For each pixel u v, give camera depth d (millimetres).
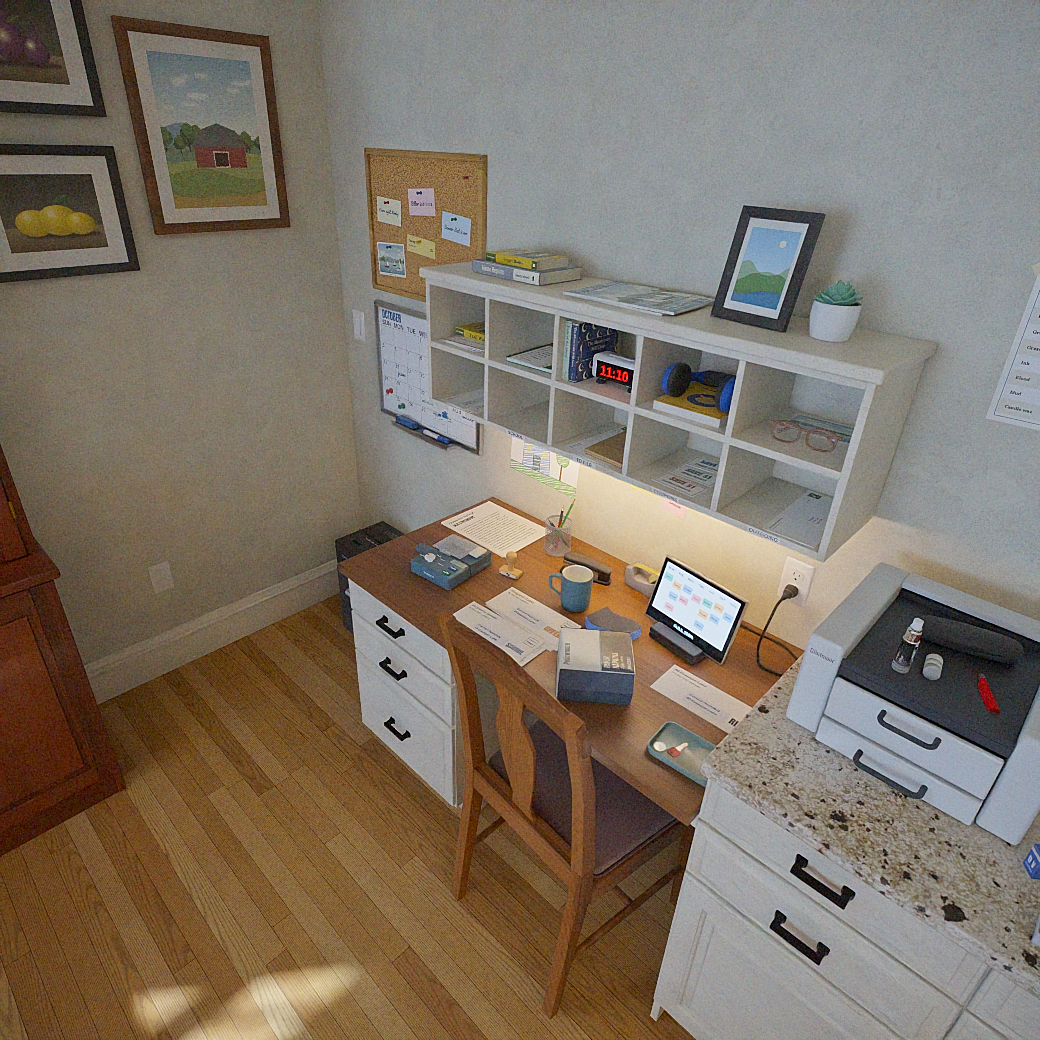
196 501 2458
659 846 1598
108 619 2380
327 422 2740
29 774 1878
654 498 1849
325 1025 1591
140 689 2518
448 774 1940
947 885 975
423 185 2067
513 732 1385
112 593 2357
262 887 1876
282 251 2357
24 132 1757
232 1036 1565
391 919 1812
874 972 1089
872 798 1102
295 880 1897
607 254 1704
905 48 1158
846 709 1137
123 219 1967
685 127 1464
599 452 1617
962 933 918
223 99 2046
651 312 1388
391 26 1965
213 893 1856
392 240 2253
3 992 1628
